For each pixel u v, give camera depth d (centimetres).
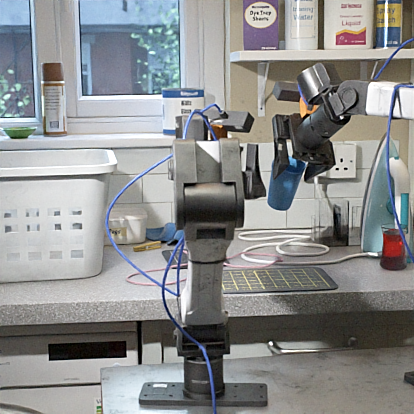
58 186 155.5
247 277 159.6
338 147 203.9
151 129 216.4
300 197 208.7
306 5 187.9
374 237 174.5
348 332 155.5
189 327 119.5
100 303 145.6
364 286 152.8
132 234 193.4
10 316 144.5
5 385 151.7
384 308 150.3
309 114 150.3
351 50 184.5
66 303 145.0
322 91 141.3
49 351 151.3
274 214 208.8
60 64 204.1
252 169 142.0
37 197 155.4
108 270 168.1
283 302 148.4
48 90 203.5
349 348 151.0
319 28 203.0
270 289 150.5
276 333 154.3
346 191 209.4
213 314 118.1
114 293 150.4
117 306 145.9
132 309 146.2
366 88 133.6
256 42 190.2
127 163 203.5
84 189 156.4
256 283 154.9
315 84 142.1
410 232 174.7
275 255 178.2
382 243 173.8
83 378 152.8
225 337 121.8
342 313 154.0
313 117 143.7
